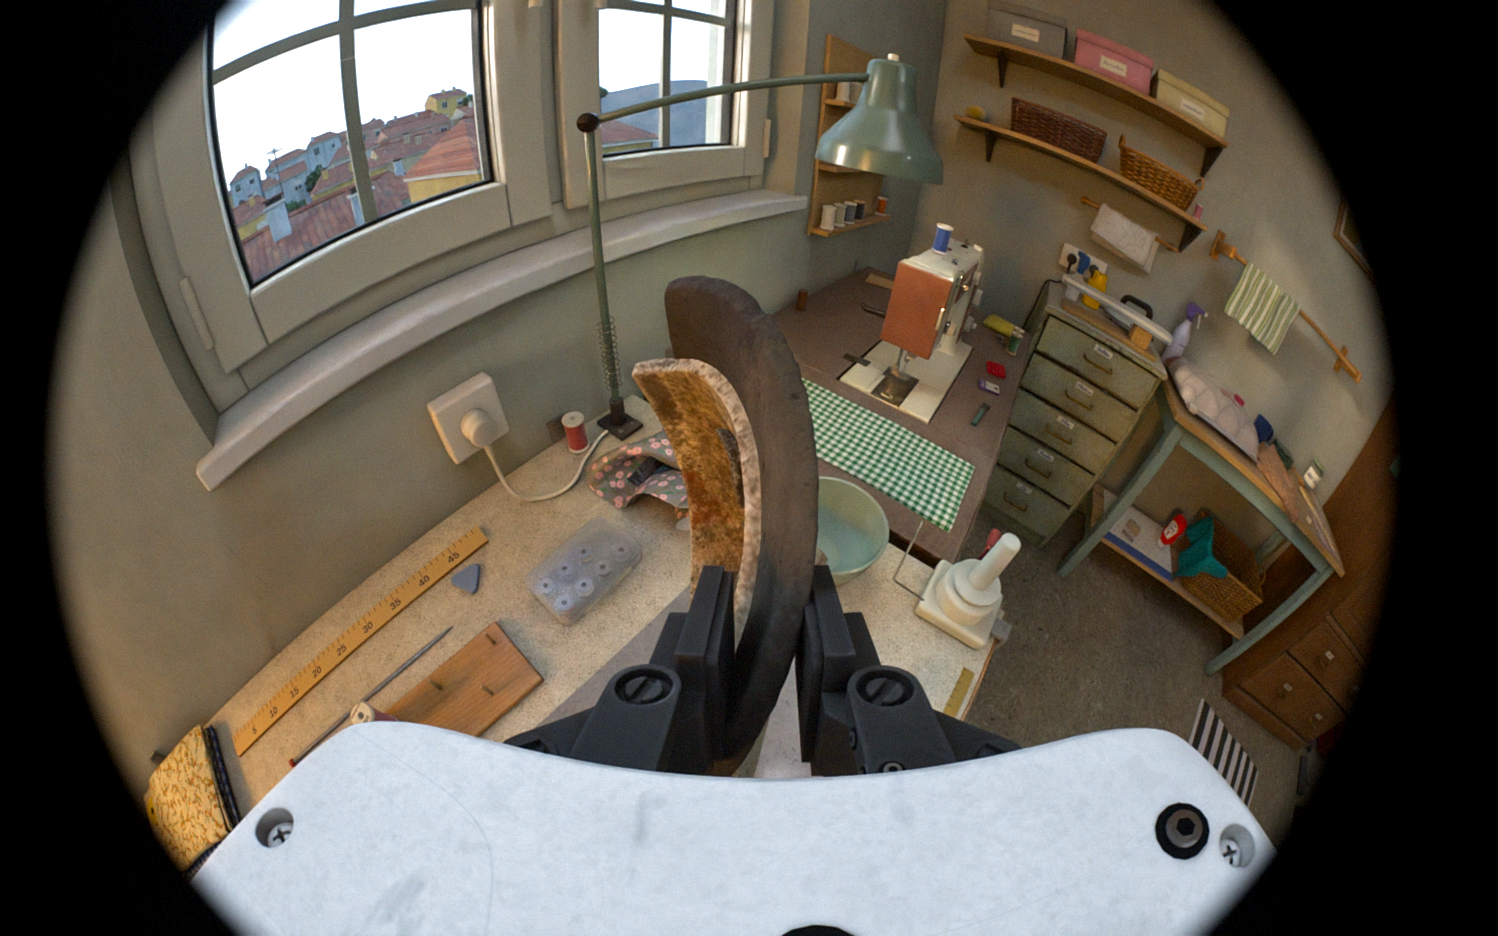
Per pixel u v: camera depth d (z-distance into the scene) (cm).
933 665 40.6
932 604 43.6
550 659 40.2
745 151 68.6
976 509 56.7
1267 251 48.2
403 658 37.5
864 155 34.4
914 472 60.9
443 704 34.1
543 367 55.0
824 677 6.7
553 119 42.0
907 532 53.4
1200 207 56.4
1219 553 98.1
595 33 35.5
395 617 40.8
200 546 22.2
